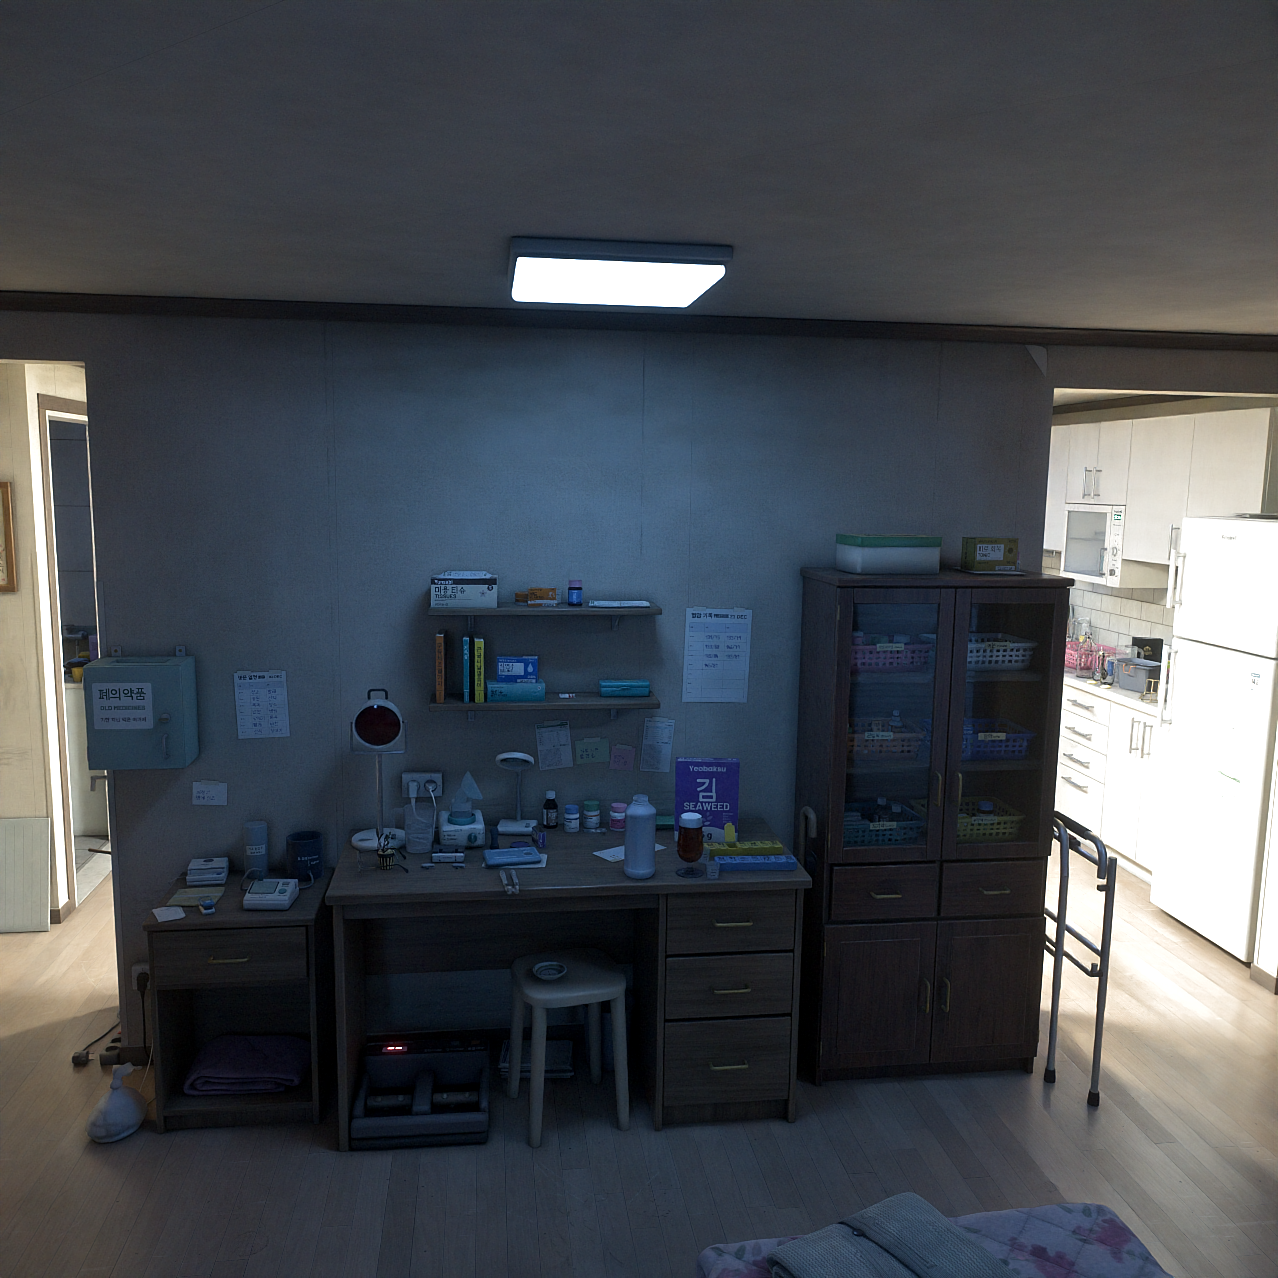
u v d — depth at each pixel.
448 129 1.574
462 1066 3.276
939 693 3.233
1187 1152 3.080
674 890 3.011
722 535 3.456
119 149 1.696
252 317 3.176
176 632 3.280
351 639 3.351
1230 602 4.286
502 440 3.325
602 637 3.453
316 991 3.103
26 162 1.775
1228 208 1.953
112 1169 2.934
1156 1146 3.106
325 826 3.423
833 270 2.581
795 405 3.428
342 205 2.028
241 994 3.417
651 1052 3.199
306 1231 2.705
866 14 1.166
